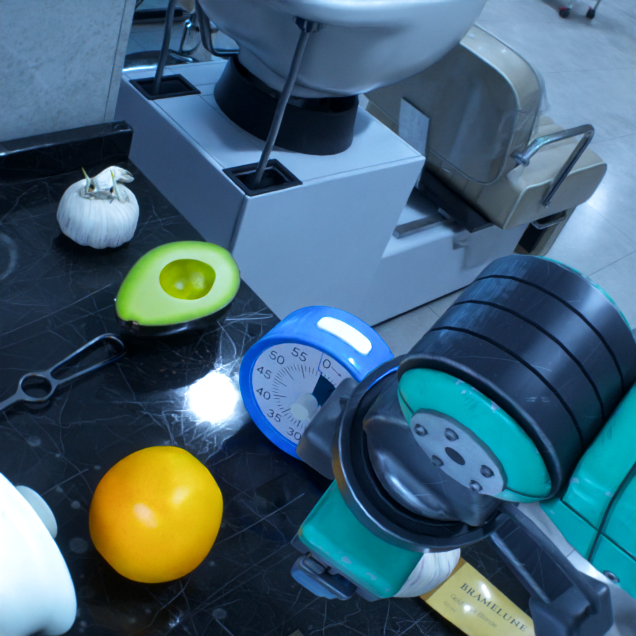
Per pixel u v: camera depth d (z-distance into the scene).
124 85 1.368
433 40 1.146
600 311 0.148
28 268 0.520
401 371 0.162
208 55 2.528
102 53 0.579
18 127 0.573
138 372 0.486
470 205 1.933
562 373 0.142
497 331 0.145
